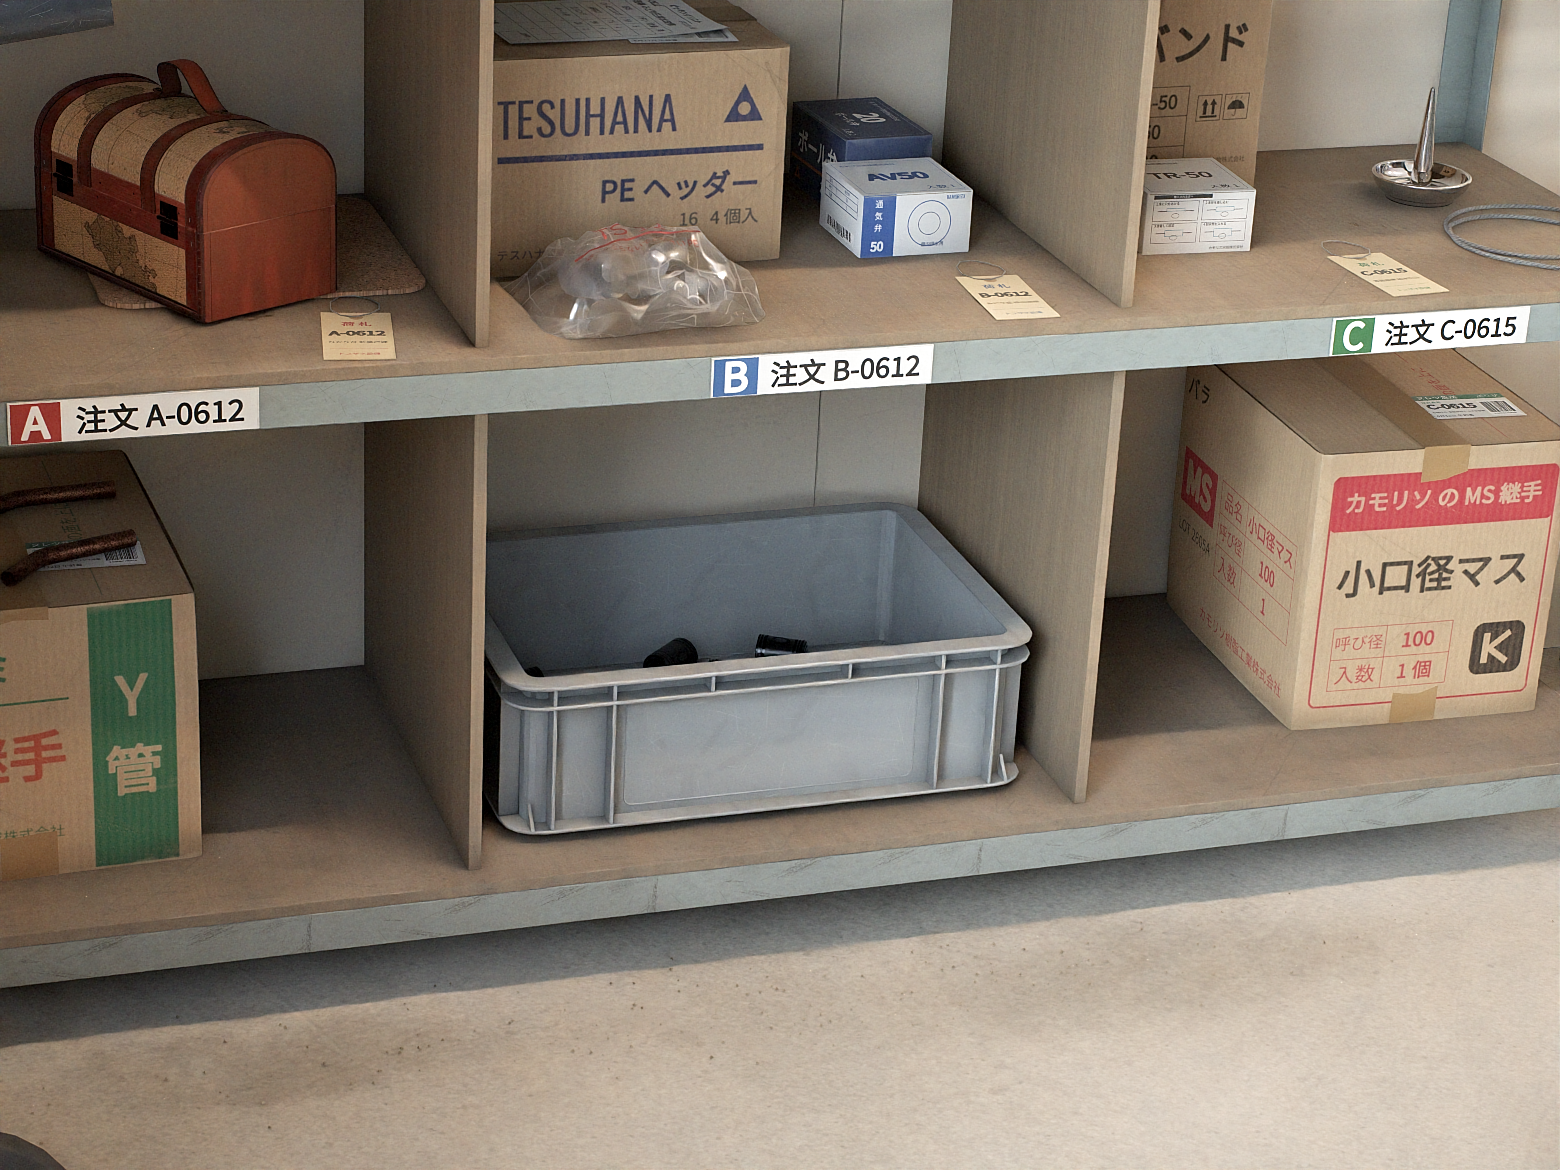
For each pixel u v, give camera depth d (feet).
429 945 10.426
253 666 11.257
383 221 10.385
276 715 10.961
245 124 9.542
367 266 9.973
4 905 9.726
